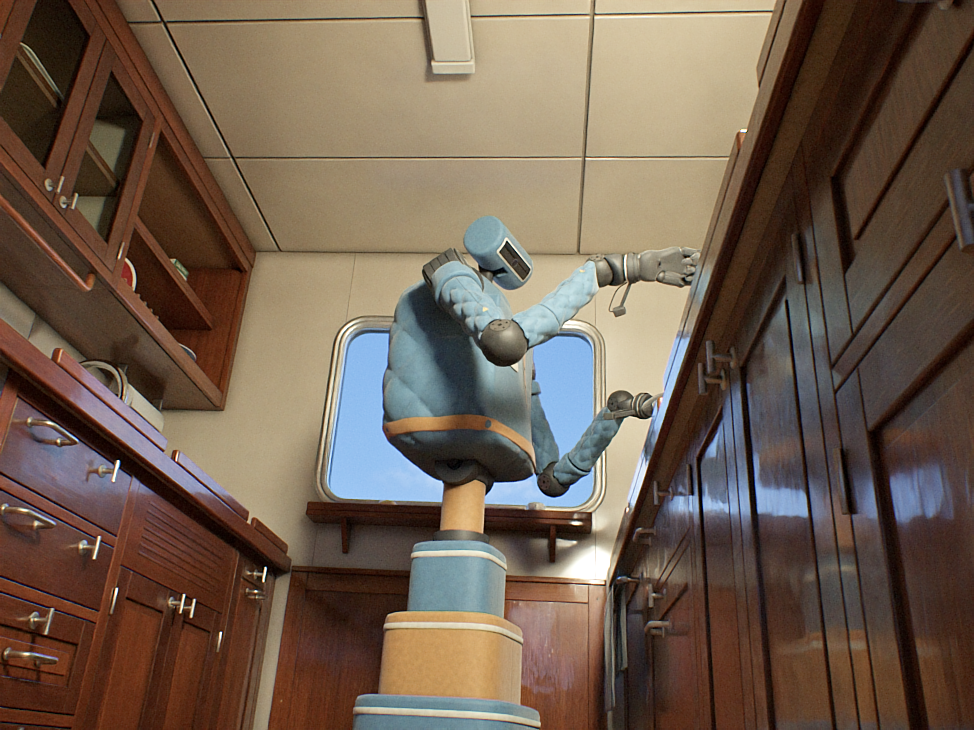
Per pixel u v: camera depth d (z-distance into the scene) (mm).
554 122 2489
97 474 1618
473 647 1678
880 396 569
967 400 455
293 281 3162
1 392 1331
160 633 1894
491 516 2620
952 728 465
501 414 1879
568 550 2660
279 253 3220
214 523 2186
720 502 1117
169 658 1941
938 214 490
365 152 2660
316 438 2884
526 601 2597
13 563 1370
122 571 1720
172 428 2939
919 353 510
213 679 2199
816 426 706
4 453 1342
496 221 2130
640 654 2072
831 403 669
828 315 680
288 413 2931
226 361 2996
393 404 1900
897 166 560
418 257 3168
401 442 1907
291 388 2972
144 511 1809
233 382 2998
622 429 2819
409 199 2870
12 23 1768
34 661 1436
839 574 643
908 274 528
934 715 487
